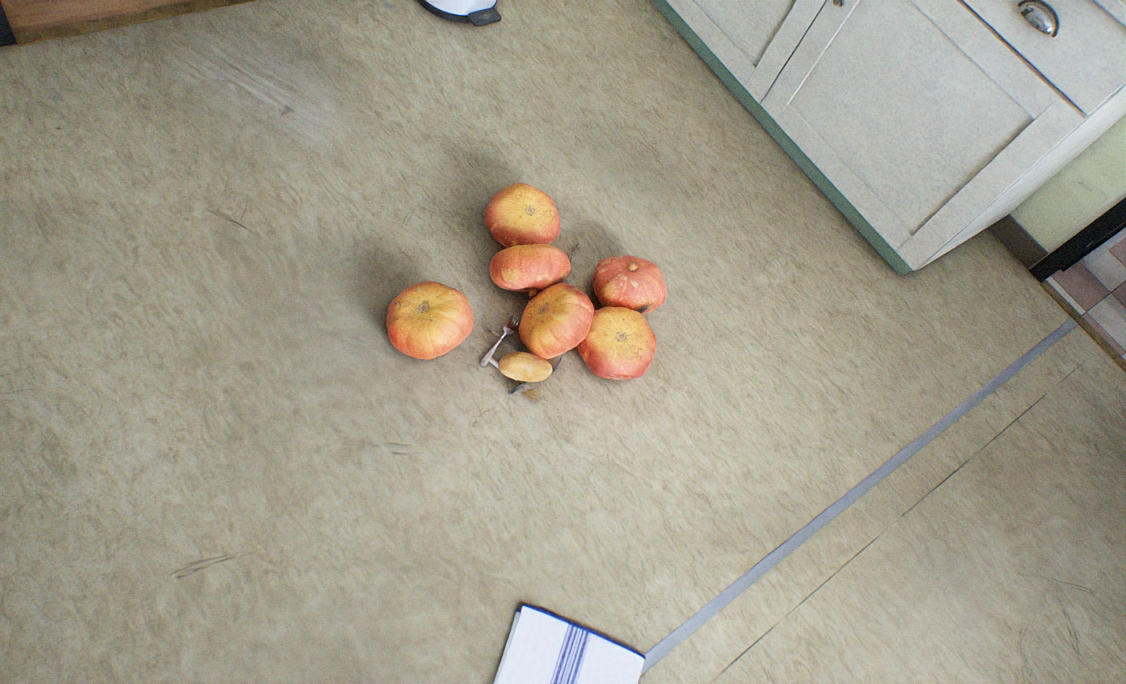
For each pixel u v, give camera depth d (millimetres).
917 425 2075
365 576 1541
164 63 2016
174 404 1608
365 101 2128
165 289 1723
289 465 1607
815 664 1690
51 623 1377
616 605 1639
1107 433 2235
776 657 1675
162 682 1376
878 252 2357
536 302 1844
